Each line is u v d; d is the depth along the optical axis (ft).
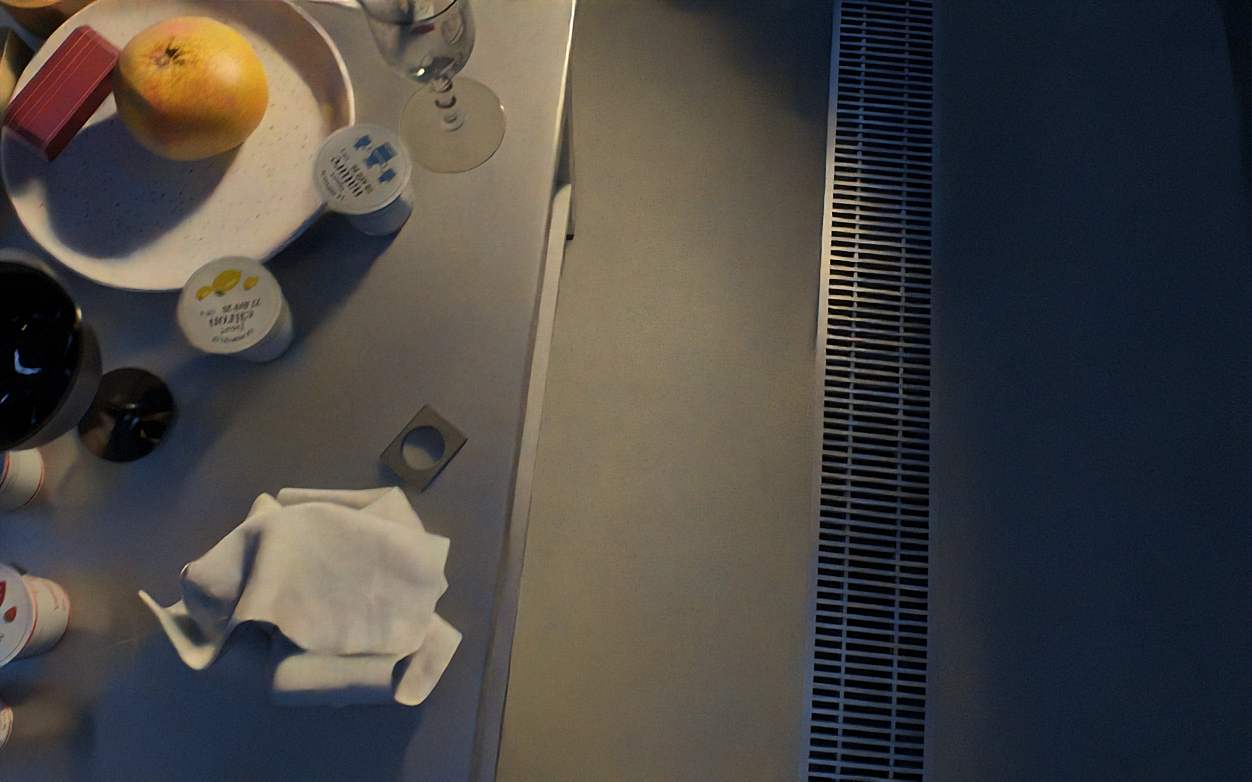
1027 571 4.804
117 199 2.350
